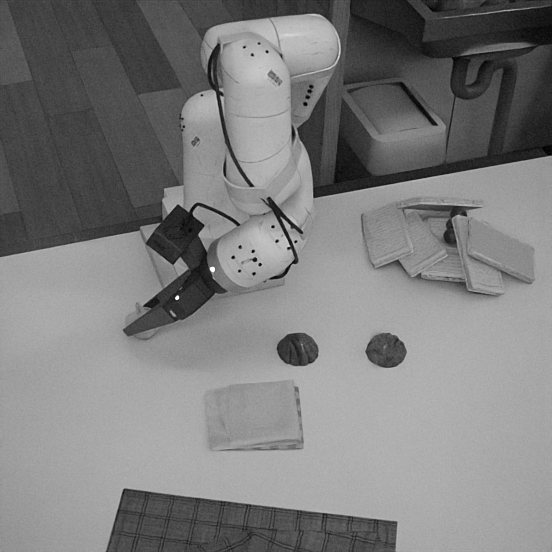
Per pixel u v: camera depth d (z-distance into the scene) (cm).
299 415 145.3
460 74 260.9
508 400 149.2
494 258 164.4
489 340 158.0
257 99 122.9
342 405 147.4
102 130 330.1
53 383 148.0
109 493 134.6
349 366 153.0
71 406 145.1
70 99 342.6
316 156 231.0
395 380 151.3
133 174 313.7
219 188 155.1
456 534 132.0
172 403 146.4
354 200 181.8
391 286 166.0
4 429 141.4
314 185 235.9
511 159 193.6
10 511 131.6
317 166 231.7
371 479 138.1
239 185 128.9
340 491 136.4
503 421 146.3
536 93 301.7
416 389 150.2
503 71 268.2
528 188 186.7
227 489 135.9
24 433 141.1
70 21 381.5
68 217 297.7
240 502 134.5
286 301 162.5
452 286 166.6
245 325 158.3
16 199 302.9
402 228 170.1
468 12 229.2
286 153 128.3
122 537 129.5
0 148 321.2
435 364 153.9
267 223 133.7
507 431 145.0
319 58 132.4
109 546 128.5
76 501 133.4
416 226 170.9
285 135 127.0
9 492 133.8
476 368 153.7
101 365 151.0
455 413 147.1
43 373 149.4
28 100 341.5
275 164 127.6
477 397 149.5
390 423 145.3
